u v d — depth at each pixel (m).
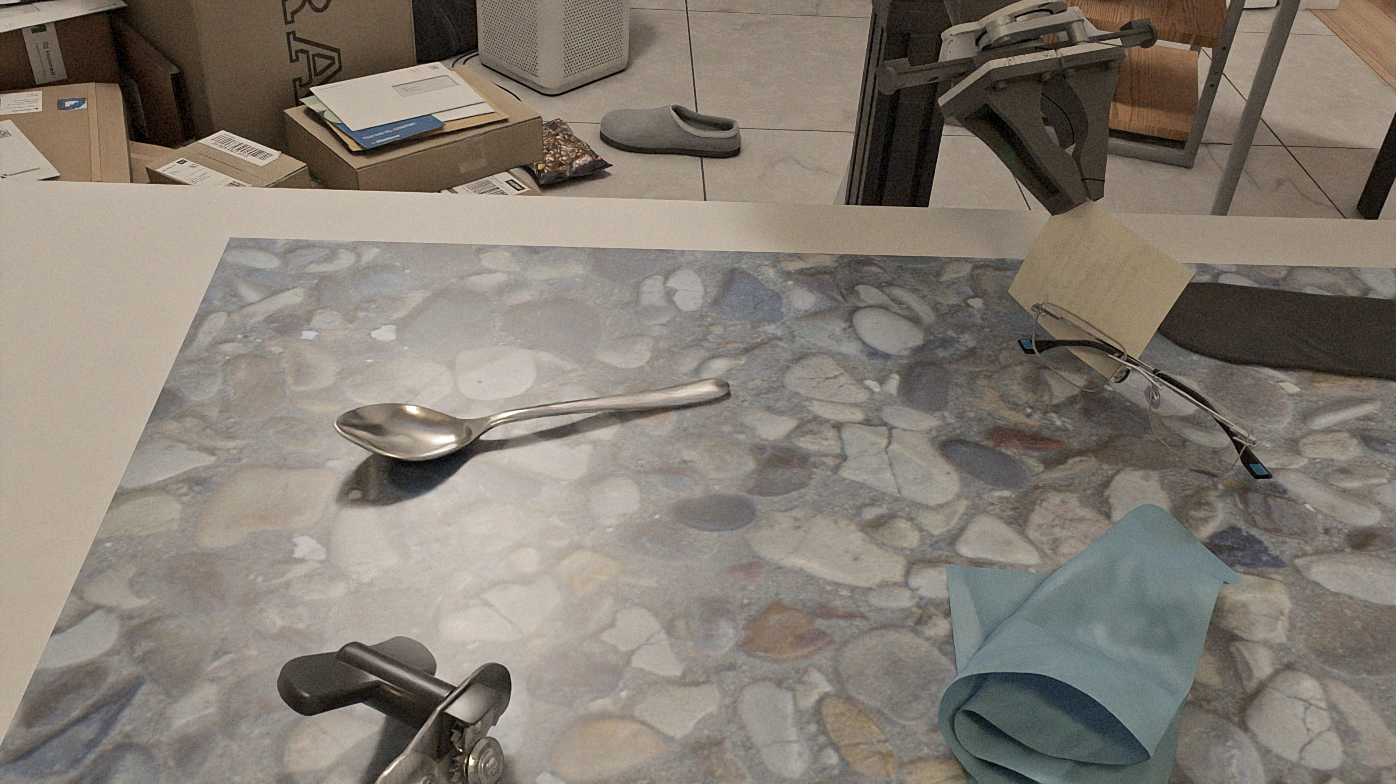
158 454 0.614
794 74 2.875
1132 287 0.666
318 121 2.102
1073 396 0.692
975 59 0.654
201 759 0.485
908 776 0.497
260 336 0.692
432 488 0.607
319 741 0.494
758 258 0.782
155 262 0.742
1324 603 0.583
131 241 0.757
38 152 1.946
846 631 0.553
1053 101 0.685
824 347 0.714
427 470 0.617
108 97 2.128
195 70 2.068
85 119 2.064
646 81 2.802
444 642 0.535
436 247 0.771
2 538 0.567
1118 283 0.669
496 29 2.724
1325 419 0.690
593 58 2.741
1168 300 0.658
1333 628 0.571
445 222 0.795
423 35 2.769
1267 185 2.591
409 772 0.432
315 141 2.068
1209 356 0.729
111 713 0.498
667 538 0.590
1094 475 0.643
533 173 2.456
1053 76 0.669
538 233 0.791
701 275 0.764
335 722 0.501
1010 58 0.646
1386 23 3.320
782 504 0.613
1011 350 0.722
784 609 0.560
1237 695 0.538
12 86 2.144
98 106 2.101
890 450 0.648
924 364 0.707
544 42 2.642
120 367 0.665
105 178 1.923
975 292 0.767
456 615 0.547
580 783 0.486
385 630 0.538
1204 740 0.519
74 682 0.509
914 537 0.600
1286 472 0.653
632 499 0.609
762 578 0.574
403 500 0.600
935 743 0.510
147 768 0.480
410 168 2.049
